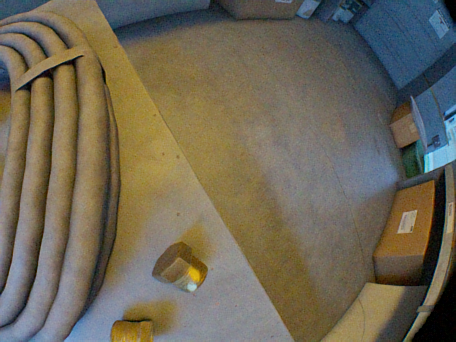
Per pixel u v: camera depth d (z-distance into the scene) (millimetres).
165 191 138
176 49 497
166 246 125
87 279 71
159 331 99
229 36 552
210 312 110
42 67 96
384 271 287
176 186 140
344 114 536
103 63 168
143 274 116
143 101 159
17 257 62
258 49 553
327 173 439
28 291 61
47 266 65
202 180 388
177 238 128
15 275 58
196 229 132
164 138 151
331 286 327
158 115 157
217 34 547
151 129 152
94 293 95
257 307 113
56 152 85
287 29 651
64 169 84
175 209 135
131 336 75
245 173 406
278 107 481
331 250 366
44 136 89
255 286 120
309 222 386
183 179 143
